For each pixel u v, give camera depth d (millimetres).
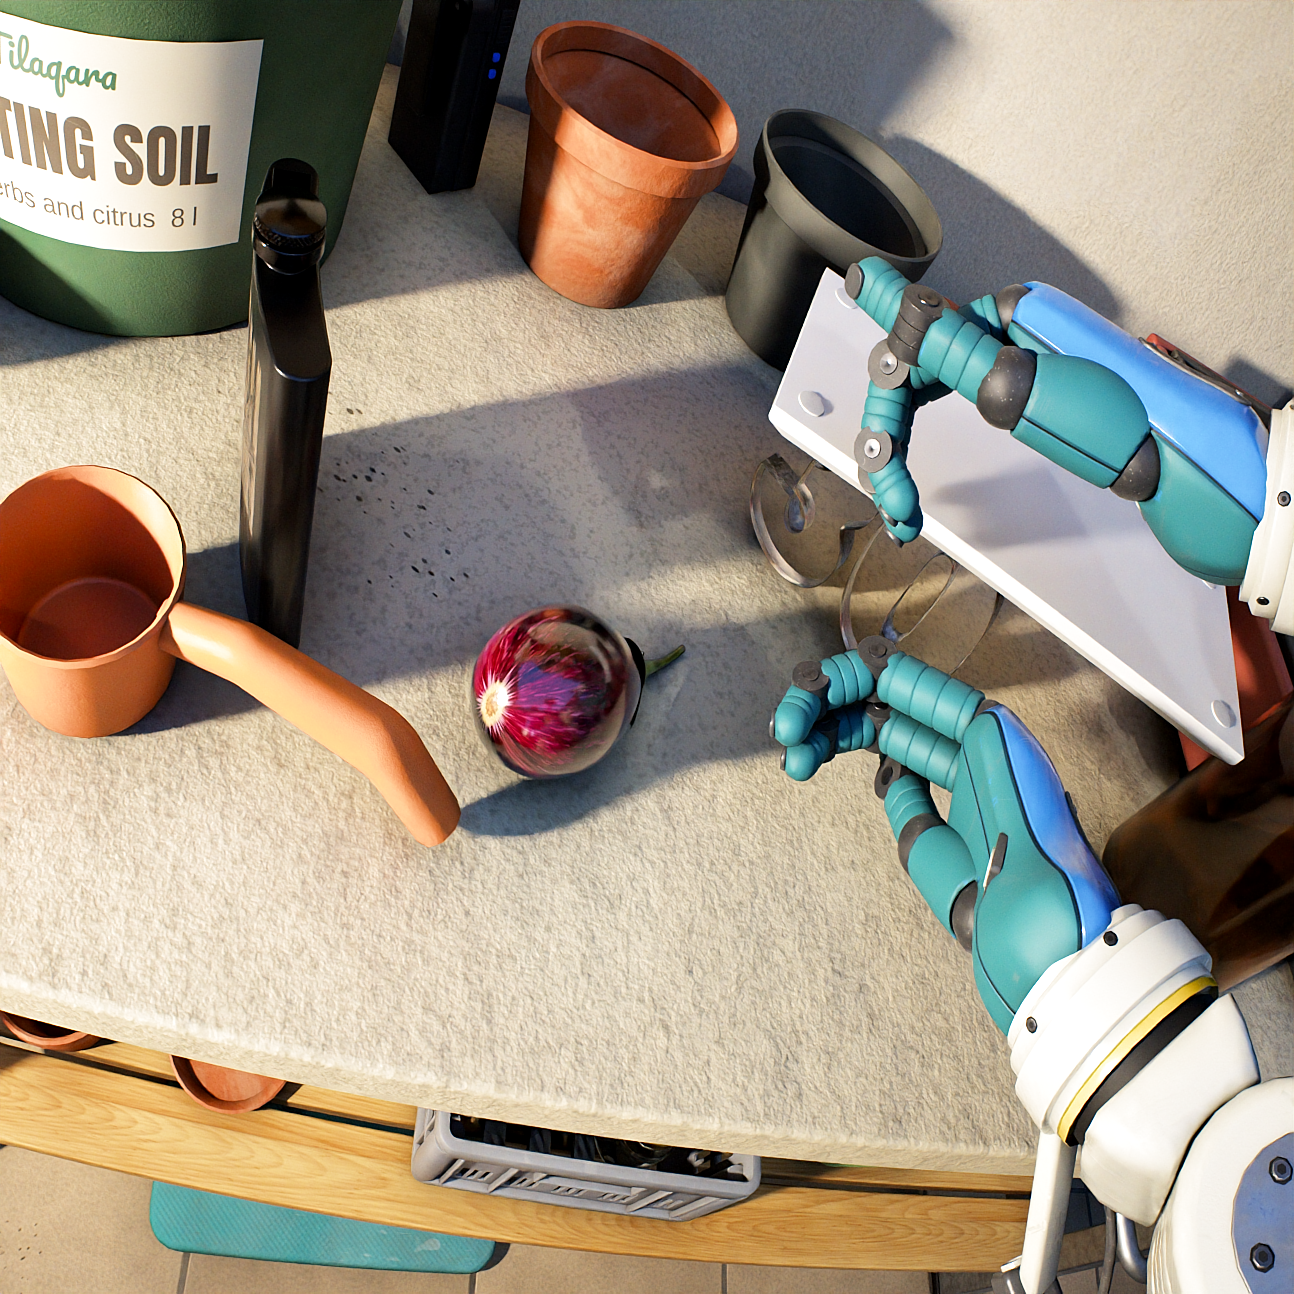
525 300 529
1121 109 613
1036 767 303
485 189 569
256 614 351
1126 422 271
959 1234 1032
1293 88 585
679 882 386
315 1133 852
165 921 305
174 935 304
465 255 530
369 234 510
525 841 370
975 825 320
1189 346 750
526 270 543
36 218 355
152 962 297
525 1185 857
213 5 306
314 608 385
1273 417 264
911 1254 1001
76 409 387
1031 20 576
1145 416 271
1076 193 663
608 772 399
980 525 383
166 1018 291
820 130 572
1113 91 605
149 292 396
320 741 315
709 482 510
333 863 337
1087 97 610
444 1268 1004
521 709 334
